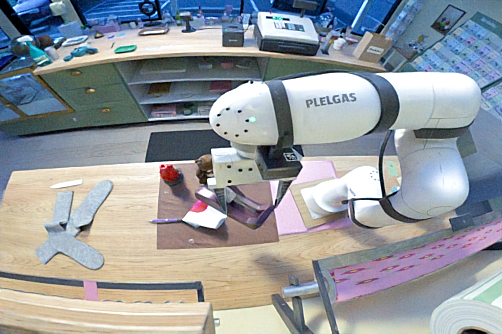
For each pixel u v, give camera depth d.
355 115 0.139
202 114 1.766
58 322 0.053
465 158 0.777
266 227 0.583
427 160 0.186
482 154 0.703
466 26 1.474
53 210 0.507
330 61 1.176
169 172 0.545
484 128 0.839
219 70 1.383
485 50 1.374
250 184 0.645
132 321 0.065
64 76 0.978
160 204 0.576
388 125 0.153
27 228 0.460
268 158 0.198
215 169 0.261
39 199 0.514
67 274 0.425
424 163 0.188
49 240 0.449
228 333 0.317
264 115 0.162
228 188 0.387
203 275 0.494
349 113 0.139
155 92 1.512
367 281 0.284
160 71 1.290
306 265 0.540
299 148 1.848
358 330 0.269
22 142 1.512
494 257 0.414
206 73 1.347
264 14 1.015
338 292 0.270
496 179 0.776
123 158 1.589
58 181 0.556
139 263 0.484
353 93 0.132
